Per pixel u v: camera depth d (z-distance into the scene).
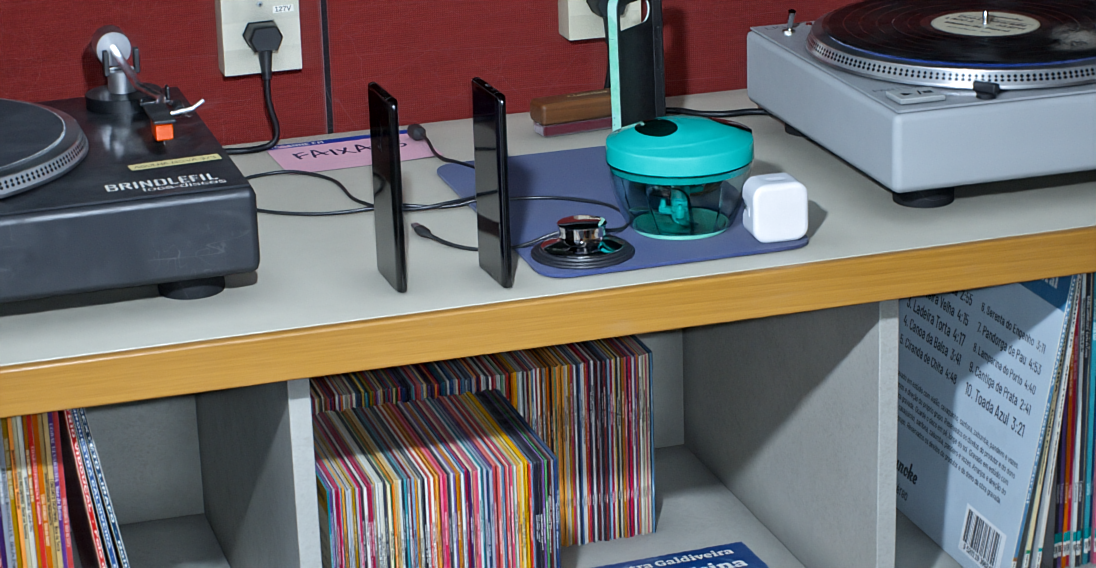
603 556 2.509
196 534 2.584
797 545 2.487
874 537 2.302
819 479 2.412
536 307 2.092
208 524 2.606
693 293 2.129
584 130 2.560
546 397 2.485
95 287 2.070
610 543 2.537
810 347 2.394
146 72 2.530
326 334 2.046
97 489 2.100
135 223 2.063
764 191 2.182
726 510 2.603
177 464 2.612
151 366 2.011
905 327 2.598
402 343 2.067
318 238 2.265
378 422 2.357
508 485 2.257
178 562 2.521
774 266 2.158
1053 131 2.283
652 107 2.479
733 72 2.711
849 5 2.526
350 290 2.130
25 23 2.480
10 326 2.071
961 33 2.405
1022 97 2.270
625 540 2.542
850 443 2.330
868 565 2.322
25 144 2.144
